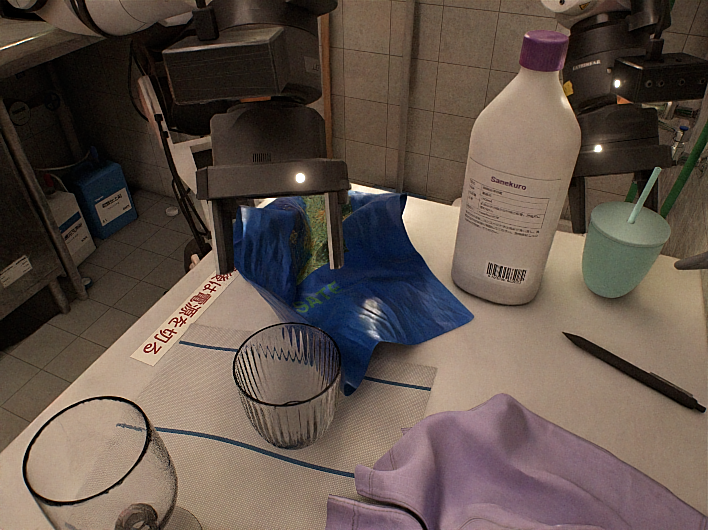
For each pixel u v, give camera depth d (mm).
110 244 2062
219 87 308
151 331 548
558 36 429
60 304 1729
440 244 662
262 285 487
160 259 1989
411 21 1396
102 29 505
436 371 507
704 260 468
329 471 427
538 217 494
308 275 589
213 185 398
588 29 522
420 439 397
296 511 401
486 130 472
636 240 512
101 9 478
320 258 587
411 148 1686
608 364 512
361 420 464
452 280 609
